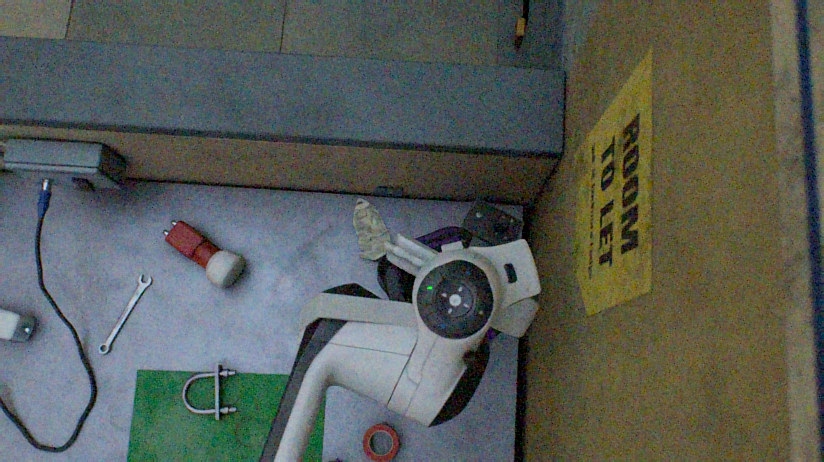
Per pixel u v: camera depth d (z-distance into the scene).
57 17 2.077
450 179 1.050
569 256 0.838
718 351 0.403
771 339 0.343
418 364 0.634
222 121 0.917
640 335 0.548
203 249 1.075
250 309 1.104
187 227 1.078
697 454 0.423
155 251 1.125
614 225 0.641
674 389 0.468
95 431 1.064
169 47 0.940
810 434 0.303
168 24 2.072
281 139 0.927
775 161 0.351
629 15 0.641
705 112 0.446
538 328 1.024
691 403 0.437
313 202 1.142
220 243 1.127
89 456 1.056
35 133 0.973
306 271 1.117
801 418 0.311
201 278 1.115
